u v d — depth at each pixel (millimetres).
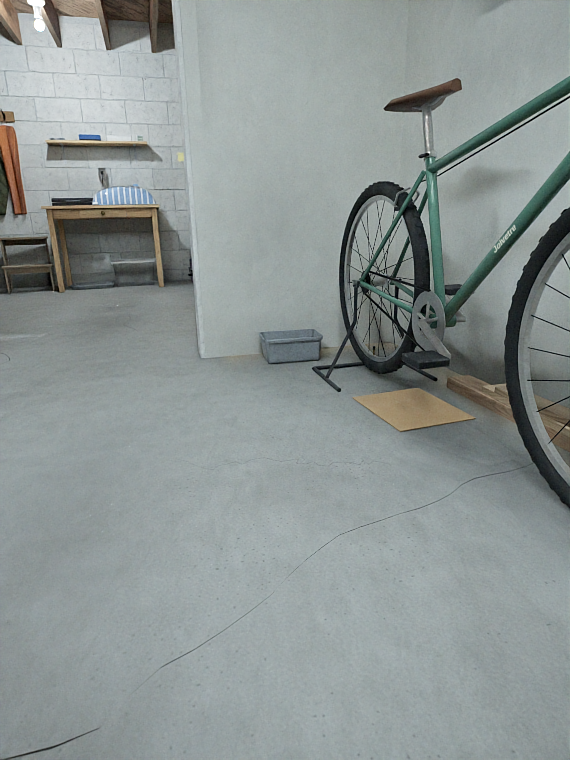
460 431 1369
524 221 1021
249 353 2213
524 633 701
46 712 603
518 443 1288
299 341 2033
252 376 1901
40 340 2590
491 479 1115
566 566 833
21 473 1192
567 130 1282
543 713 588
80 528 969
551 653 668
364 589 792
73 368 2065
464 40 1640
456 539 910
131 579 827
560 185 934
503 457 1215
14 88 4378
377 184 1633
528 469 1155
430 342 1358
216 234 2020
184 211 5050
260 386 1783
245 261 2084
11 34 4052
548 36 1311
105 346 2428
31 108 4456
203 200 1968
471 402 1581
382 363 1730
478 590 784
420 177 1363
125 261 4651
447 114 1770
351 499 1048
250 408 1574
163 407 1600
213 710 601
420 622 725
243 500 1054
